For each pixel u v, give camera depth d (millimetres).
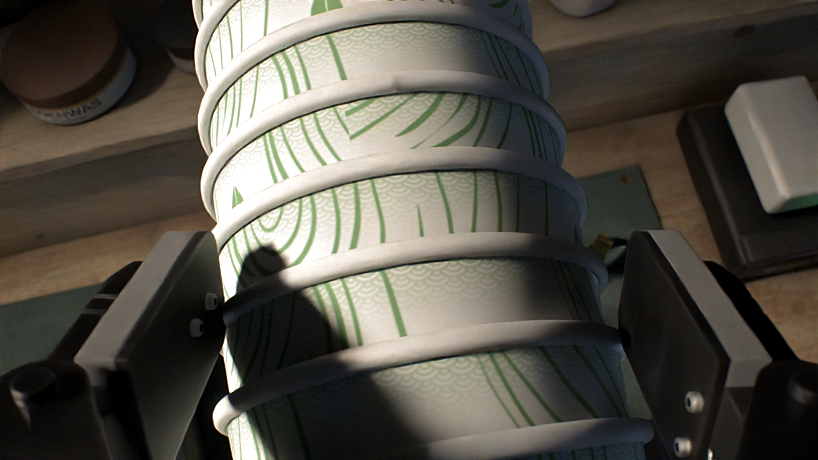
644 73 600
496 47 133
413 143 116
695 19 527
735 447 77
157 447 89
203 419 574
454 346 99
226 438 567
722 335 83
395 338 101
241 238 122
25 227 604
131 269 108
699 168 618
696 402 83
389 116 118
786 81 571
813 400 69
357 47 124
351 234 110
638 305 109
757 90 568
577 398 106
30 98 473
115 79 499
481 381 100
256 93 129
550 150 135
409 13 124
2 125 515
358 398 100
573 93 605
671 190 645
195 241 107
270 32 132
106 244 646
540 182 123
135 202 609
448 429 98
